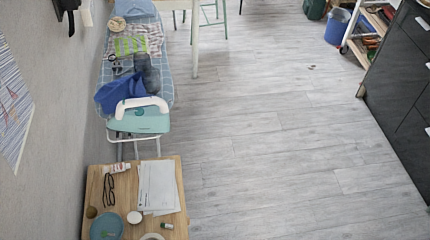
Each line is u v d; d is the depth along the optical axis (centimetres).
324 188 220.5
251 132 248.0
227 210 206.2
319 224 203.7
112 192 120.7
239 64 298.2
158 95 145.0
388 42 232.9
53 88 100.0
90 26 162.4
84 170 129.2
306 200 213.9
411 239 200.6
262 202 211.2
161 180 126.7
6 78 69.8
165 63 159.2
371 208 212.8
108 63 156.7
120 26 169.7
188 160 228.5
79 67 134.2
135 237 112.2
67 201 104.7
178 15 343.7
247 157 233.1
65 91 112.2
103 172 126.4
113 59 158.8
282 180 222.6
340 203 213.9
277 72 294.4
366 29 340.5
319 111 266.4
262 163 230.5
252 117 257.8
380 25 261.7
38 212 81.1
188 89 273.5
